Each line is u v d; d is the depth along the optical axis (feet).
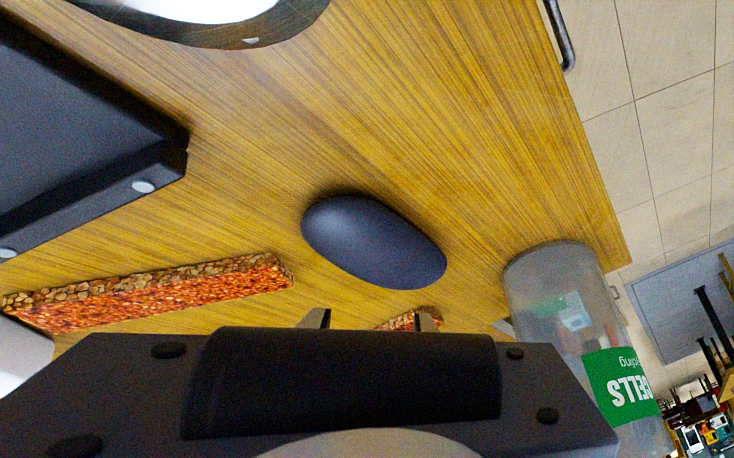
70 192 0.516
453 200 0.906
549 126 0.833
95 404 0.239
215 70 0.522
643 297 10.016
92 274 0.698
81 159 0.510
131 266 0.717
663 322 12.411
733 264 10.416
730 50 4.523
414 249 0.894
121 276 0.726
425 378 0.314
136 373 0.272
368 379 0.293
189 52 0.494
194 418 0.236
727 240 9.008
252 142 0.622
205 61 0.509
